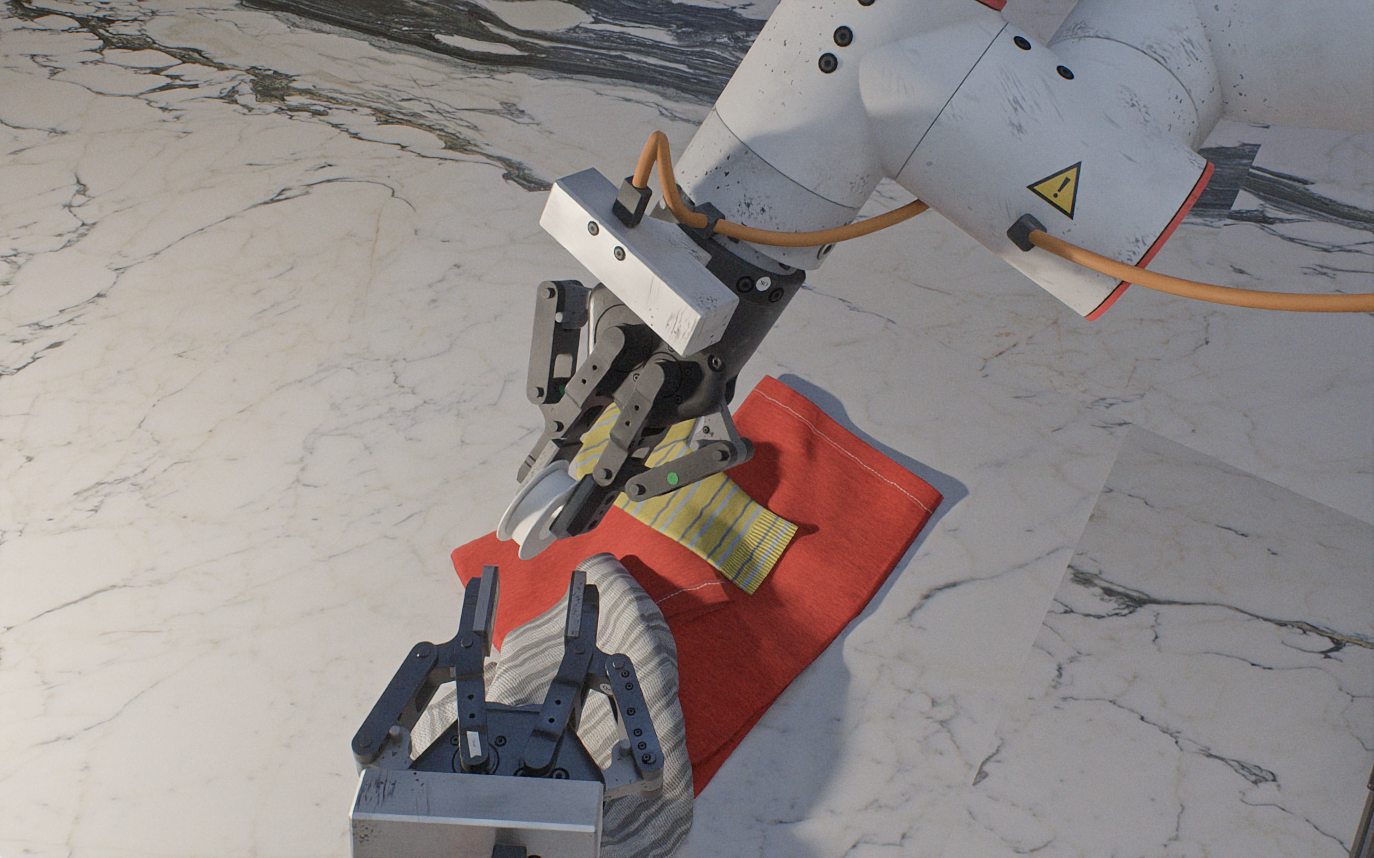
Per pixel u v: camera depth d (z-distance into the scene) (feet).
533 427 3.782
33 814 3.353
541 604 3.538
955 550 3.640
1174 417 3.807
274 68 4.288
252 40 4.331
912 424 3.793
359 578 3.598
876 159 2.290
